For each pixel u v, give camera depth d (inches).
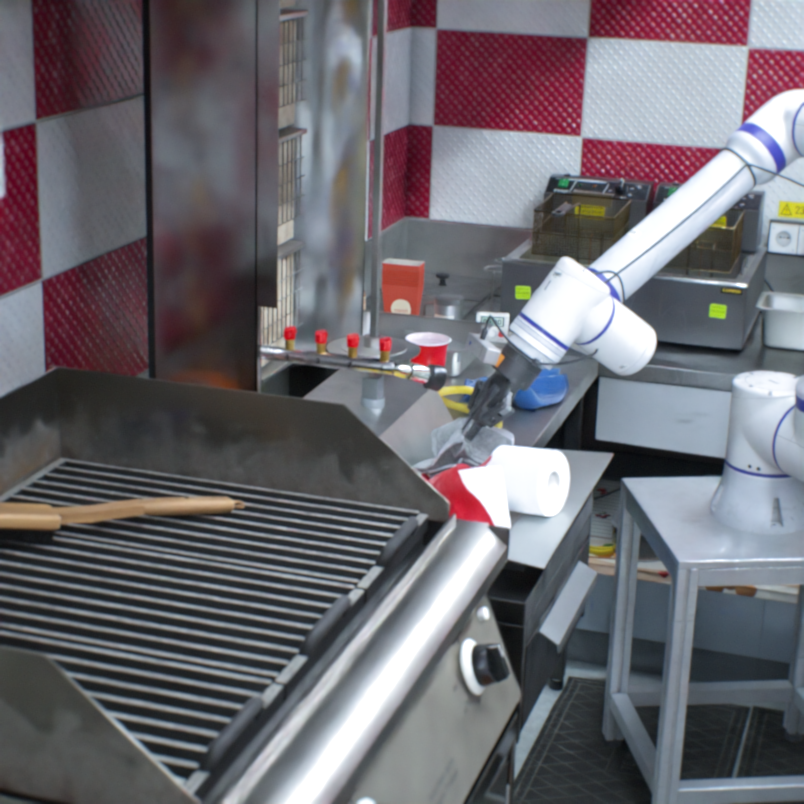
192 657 69.66
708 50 161.16
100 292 111.29
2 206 98.03
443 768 75.85
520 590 98.99
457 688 79.61
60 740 58.17
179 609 73.45
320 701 66.52
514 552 99.85
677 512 131.69
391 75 165.17
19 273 100.85
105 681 66.43
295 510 84.76
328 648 71.90
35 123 100.72
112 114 109.84
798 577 123.91
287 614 73.15
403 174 172.98
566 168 168.89
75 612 72.46
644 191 162.46
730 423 128.99
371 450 85.55
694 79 162.37
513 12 166.06
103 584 75.77
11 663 57.88
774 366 146.53
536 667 102.51
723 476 130.68
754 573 123.37
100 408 89.97
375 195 106.25
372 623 73.02
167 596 74.85
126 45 110.51
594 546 158.16
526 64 167.14
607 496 171.08
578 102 166.58
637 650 159.16
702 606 152.93
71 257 106.84
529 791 137.87
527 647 98.99
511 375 106.55
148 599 73.97
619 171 167.28
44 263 103.61
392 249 171.48
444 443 111.85
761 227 161.82
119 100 110.78
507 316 150.45
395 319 150.05
